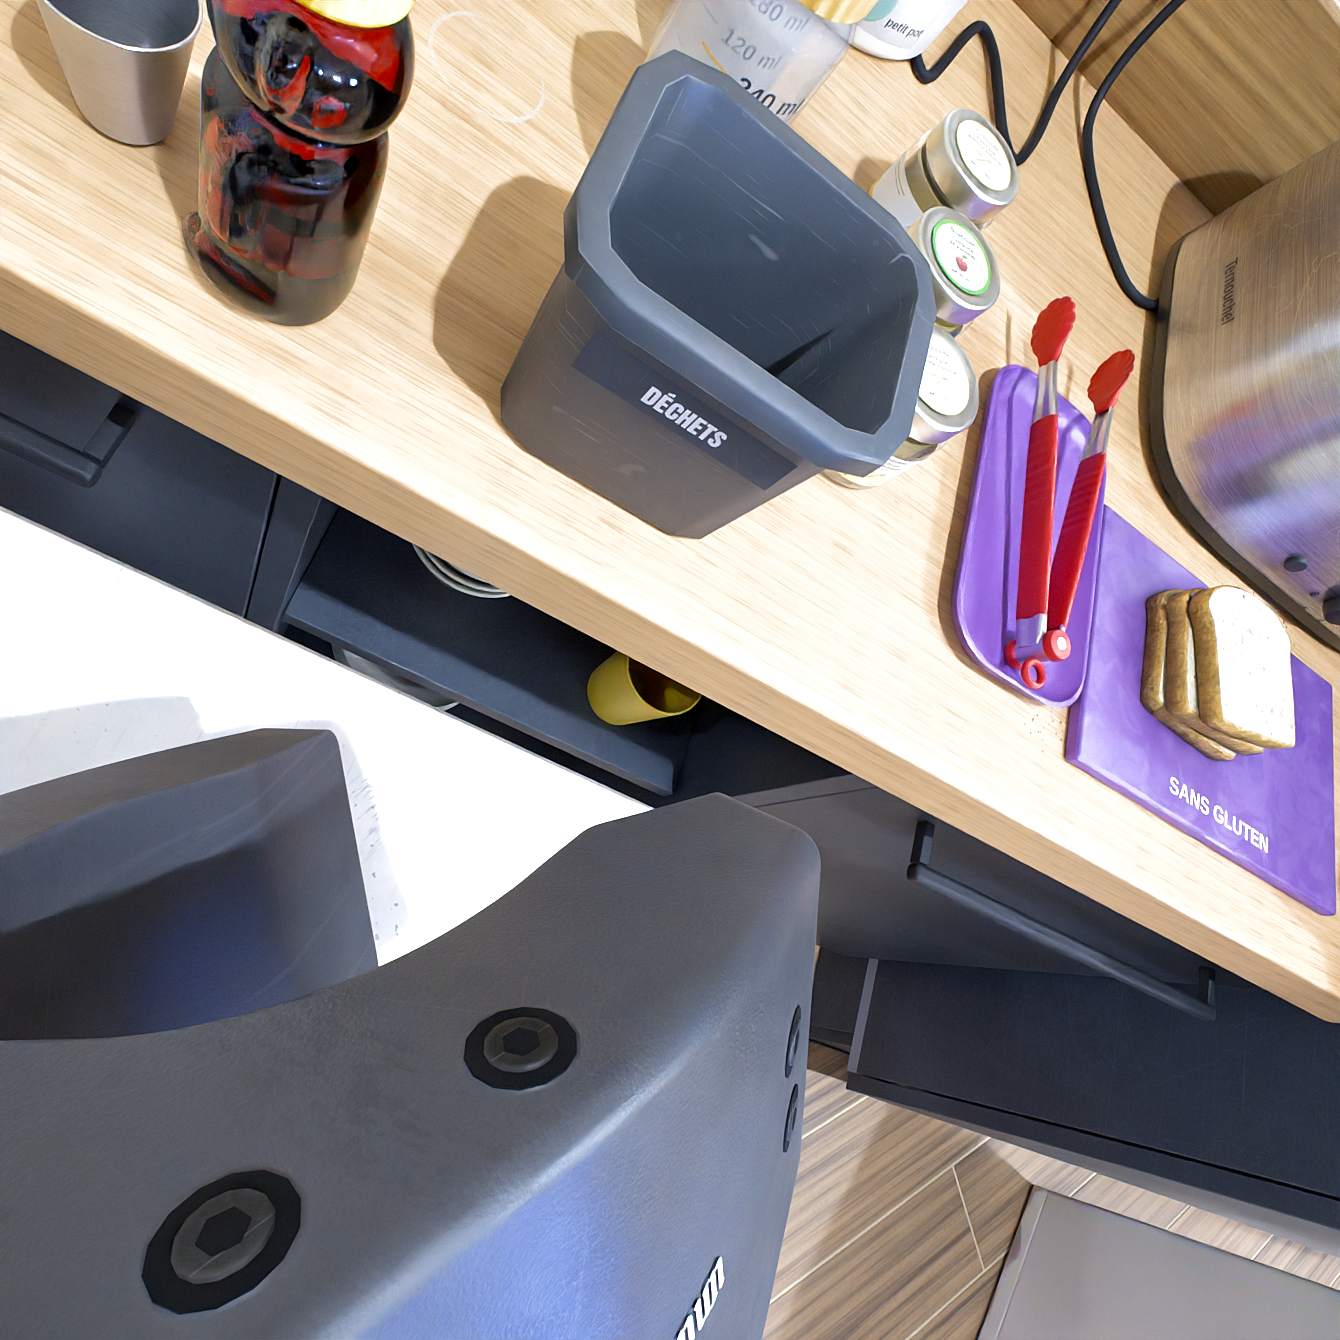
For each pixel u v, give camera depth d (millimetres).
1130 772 472
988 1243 1242
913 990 1025
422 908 268
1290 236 531
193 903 112
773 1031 88
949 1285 1194
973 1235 1233
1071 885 502
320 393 305
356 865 151
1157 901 483
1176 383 557
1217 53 606
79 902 98
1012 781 438
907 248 308
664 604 357
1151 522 556
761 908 88
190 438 374
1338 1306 950
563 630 679
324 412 304
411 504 325
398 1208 51
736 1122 80
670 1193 70
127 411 365
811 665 388
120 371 300
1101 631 486
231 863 117
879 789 515
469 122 360
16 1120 58
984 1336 1186
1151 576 524
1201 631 482
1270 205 558
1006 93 582
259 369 296
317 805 136
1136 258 622
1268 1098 670
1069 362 548
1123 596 504
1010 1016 897
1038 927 567
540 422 317
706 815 109
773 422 265
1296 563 557
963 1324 1192
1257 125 637
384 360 319
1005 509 477
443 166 350
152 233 288
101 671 239
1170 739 497
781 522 398
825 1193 1129
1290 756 560
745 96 283
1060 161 598
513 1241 54
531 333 301
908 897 727
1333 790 578
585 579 342
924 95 532
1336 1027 653
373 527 622
